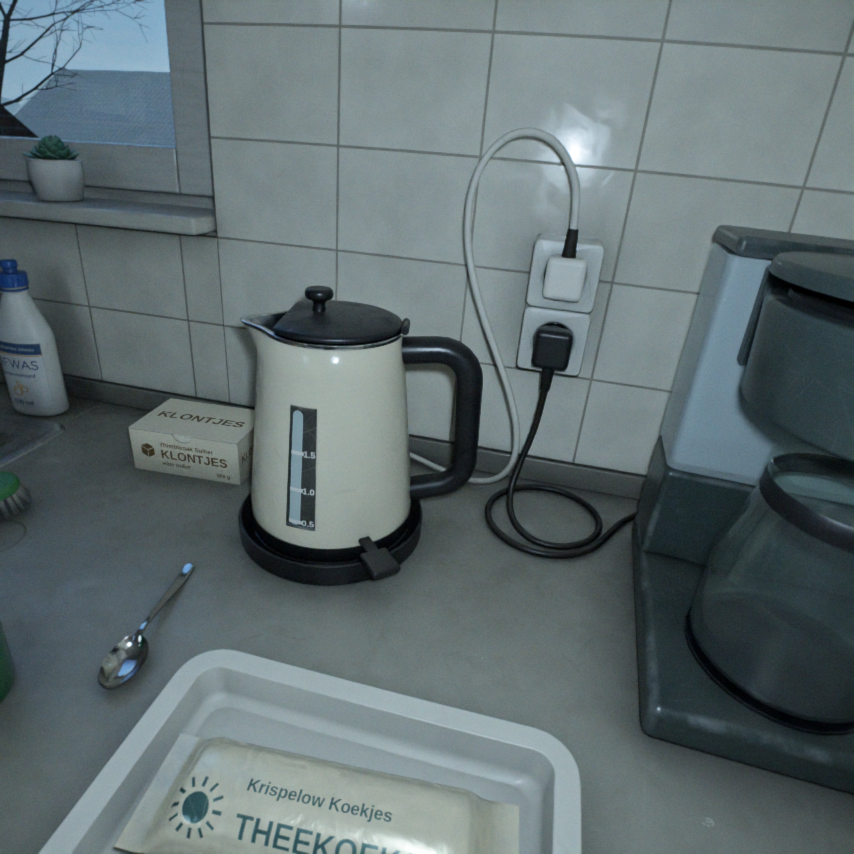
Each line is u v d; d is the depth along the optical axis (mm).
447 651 436
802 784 354
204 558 511
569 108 515
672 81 488
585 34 489
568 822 298
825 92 465
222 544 531
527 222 565
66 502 570
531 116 525
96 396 786
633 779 352
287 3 533
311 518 475
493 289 601
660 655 401
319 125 573
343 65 544
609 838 318
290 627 446
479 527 586
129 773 305
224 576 492
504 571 526
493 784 340
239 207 629
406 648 436
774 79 470
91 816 281
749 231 410
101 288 716
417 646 438
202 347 717
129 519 554
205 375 733
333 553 489
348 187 592
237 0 541
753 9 454
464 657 432
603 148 522
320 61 548
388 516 503
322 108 565
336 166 586
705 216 526
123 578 480
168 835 264
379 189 586
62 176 651
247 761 286
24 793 315
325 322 444
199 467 624
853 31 443
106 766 305
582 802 337
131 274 697
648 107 500
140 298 708
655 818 330
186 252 667
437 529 578
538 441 662
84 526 538
